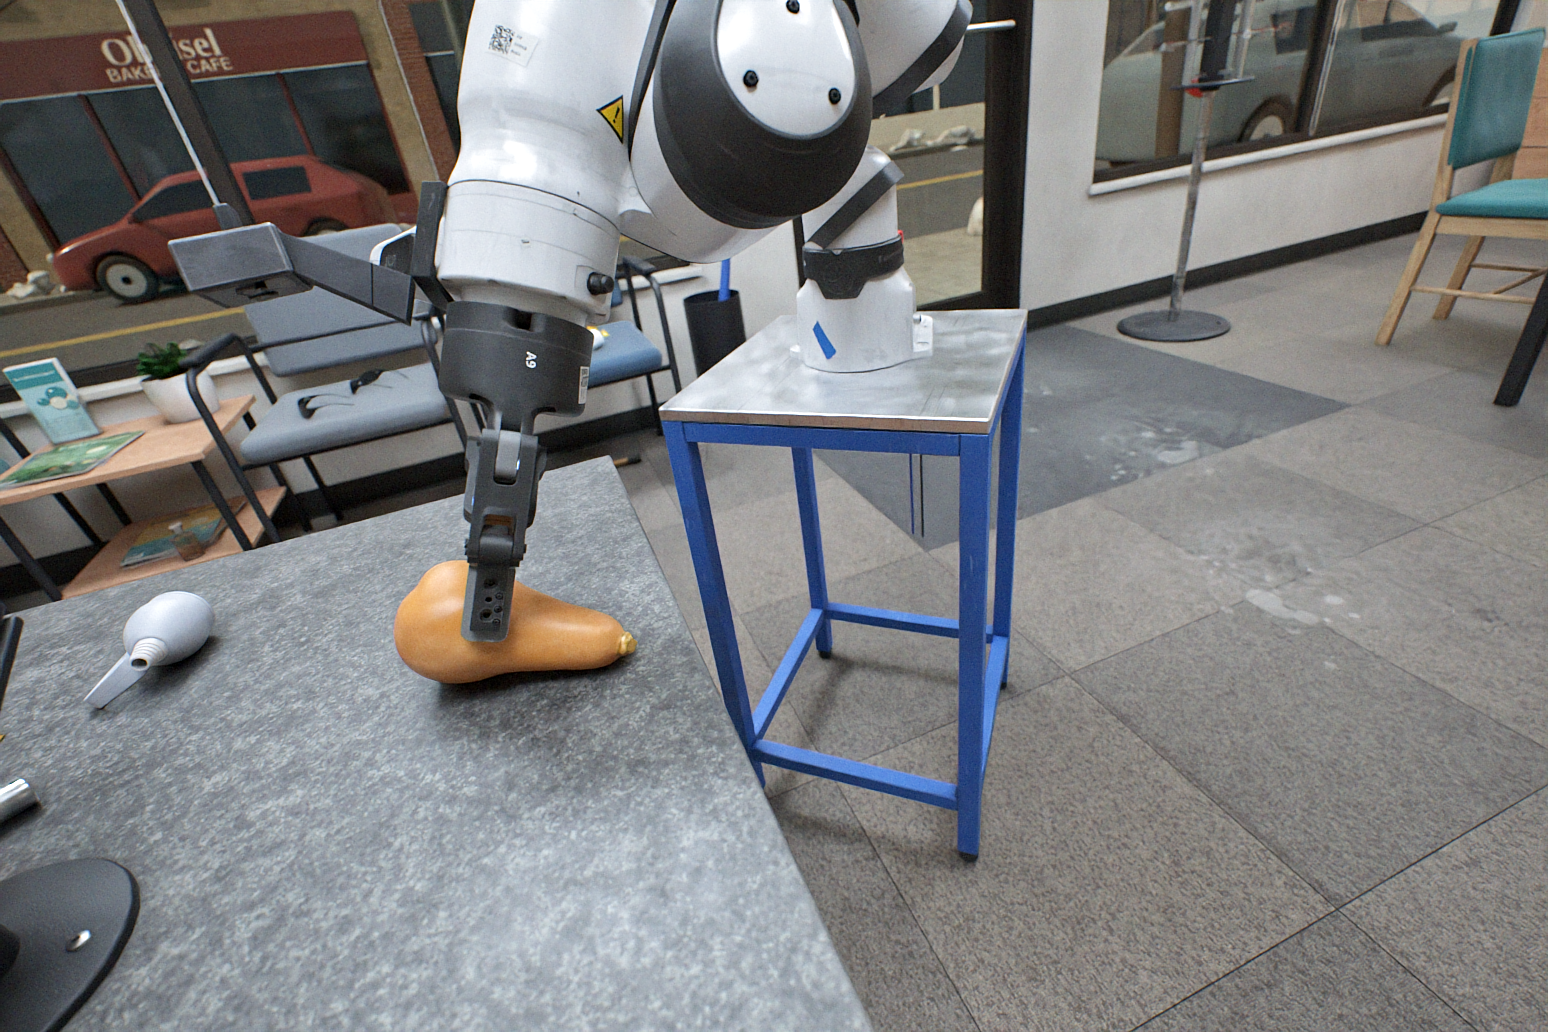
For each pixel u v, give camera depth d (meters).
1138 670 1.315
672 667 0.378
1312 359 2.466
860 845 1.079
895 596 1.603
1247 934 0.902
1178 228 3.187
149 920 0.285
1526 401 2.011
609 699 0.363
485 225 0.331
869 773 1.030
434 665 0.352
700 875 0.271
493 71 0.328
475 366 0.341
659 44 0.313
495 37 0.328
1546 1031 0.778
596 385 1.998
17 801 0.340
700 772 0.314
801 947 0.243
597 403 2.570
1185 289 3.353
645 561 0.475
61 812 0.343
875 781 1.020
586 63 0.336
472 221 0.333
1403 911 0.901
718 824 0.290
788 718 1.323
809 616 1.366
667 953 0.247
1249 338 2.719
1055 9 2.555
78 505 2.130
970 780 0.941
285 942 0.269
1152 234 3.149
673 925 0.256
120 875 0.300
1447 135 2.166
